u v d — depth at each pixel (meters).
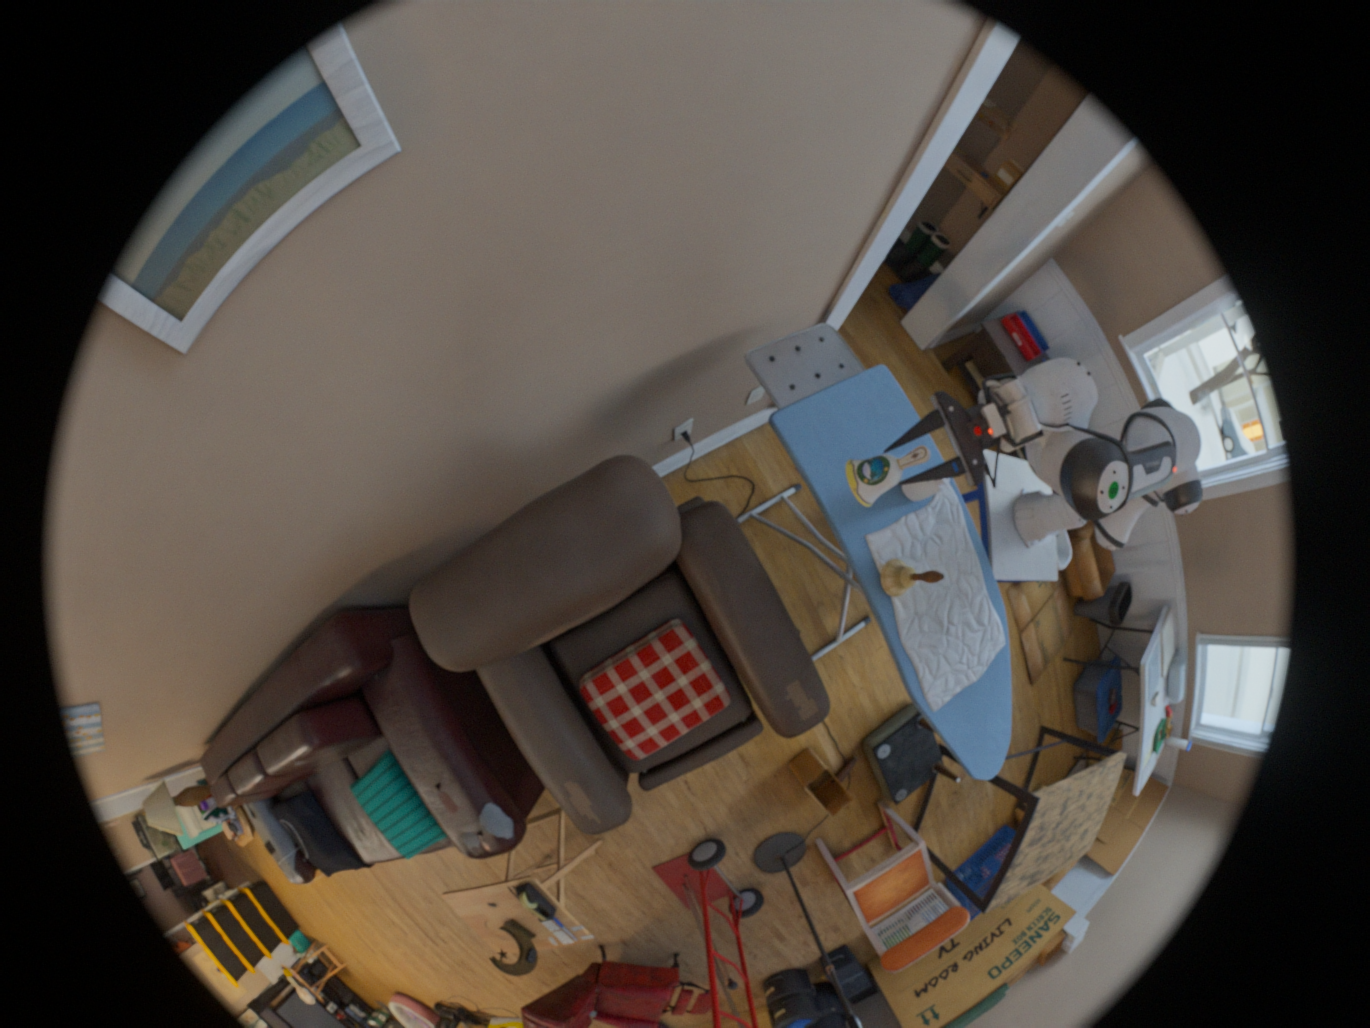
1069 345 1.097
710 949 0.873
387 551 0.850
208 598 0.393
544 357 0.582
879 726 1.555
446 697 1.078
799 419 0.741
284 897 1.365
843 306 0.854
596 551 0.581
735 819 1.526
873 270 0.702
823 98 0.212
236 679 0.711
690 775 1.543
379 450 0.521
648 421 1.084
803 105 0.227
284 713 0.761
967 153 0.801
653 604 1.130
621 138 0.243
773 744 1.553
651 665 1.050
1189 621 0.701
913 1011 0.796
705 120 0.242
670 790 1.538
